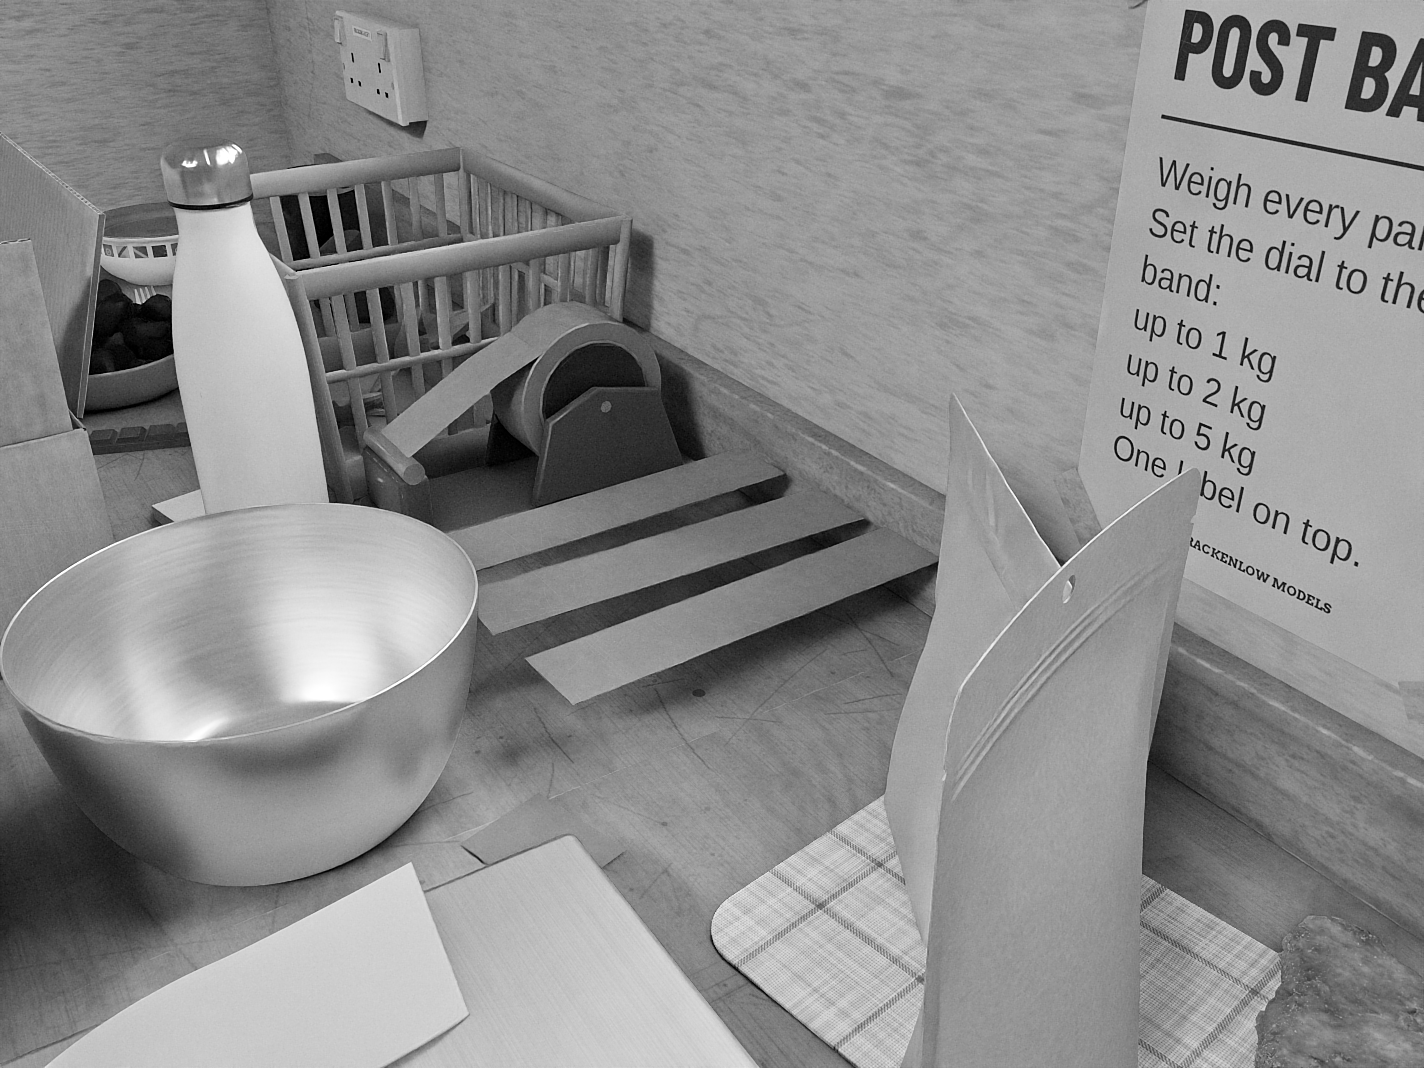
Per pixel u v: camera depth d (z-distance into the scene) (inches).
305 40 59.47
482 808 24.85
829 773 25.73
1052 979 14.77
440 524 32.81
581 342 33.09
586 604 27.70
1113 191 24.04
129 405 41.70
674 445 35.24
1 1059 19.94
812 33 29.93
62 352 28.18
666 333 39.11
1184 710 24.90
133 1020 15.56
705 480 32.88
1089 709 15.37
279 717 27.28
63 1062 14.90
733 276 35.28
